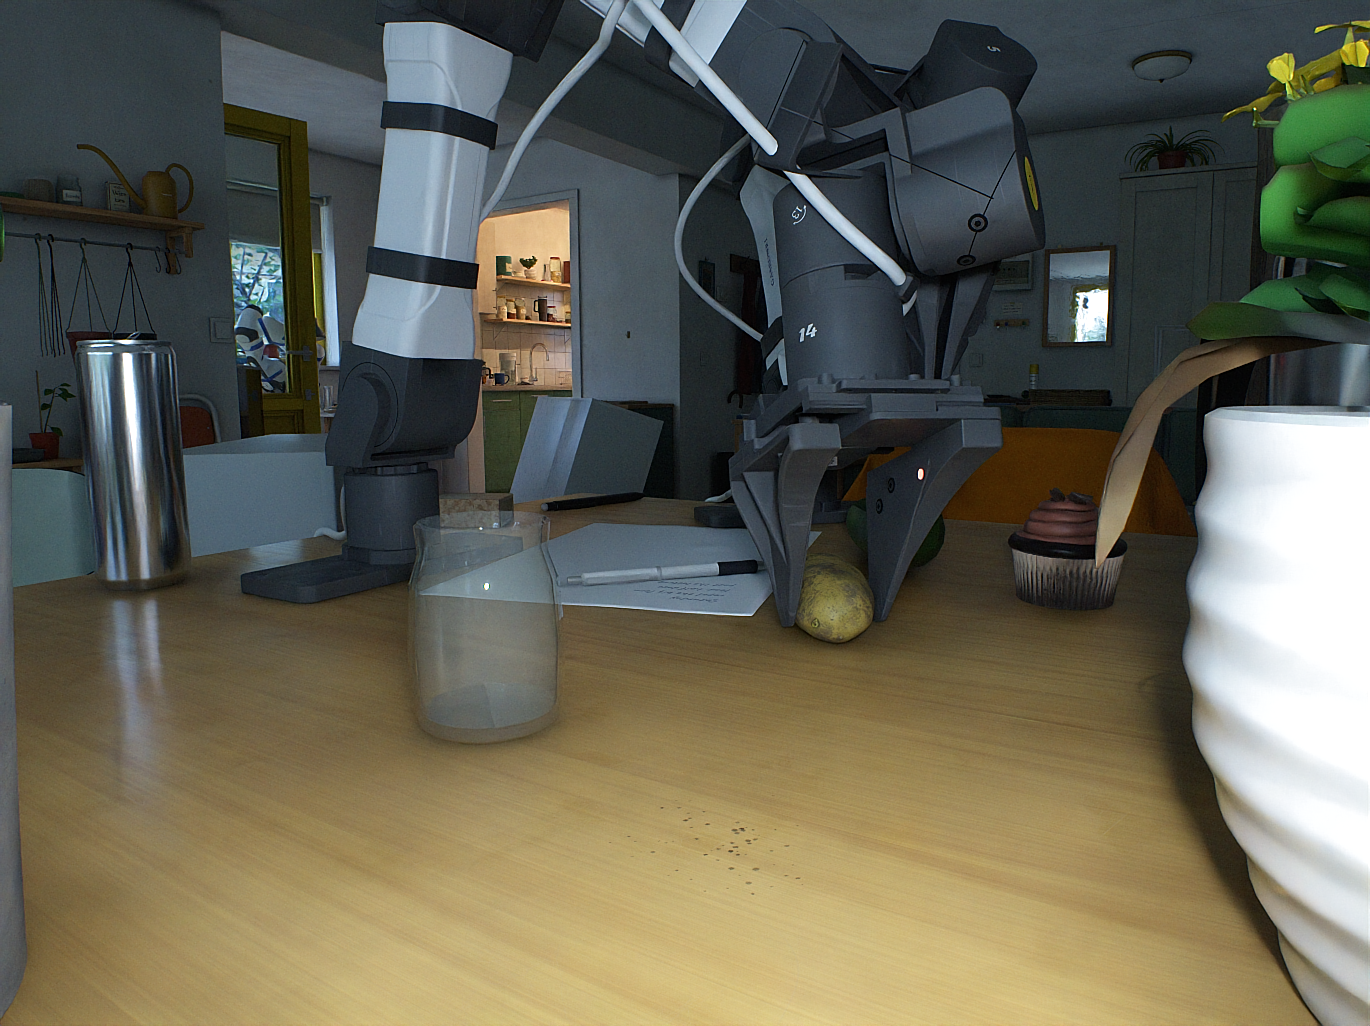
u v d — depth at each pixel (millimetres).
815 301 399
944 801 265
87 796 266
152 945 193
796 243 409
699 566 581
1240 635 149
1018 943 195
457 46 506
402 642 437
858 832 247
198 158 2774
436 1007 176
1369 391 340
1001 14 3723
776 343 798
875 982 183
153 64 2624
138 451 536
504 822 254
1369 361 339
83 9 2437
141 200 2554
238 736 316
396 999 178
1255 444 146
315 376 4104
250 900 213
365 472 578
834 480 821
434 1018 172
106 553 540
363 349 557
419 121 518
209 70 2776
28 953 188
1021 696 355
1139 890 215
